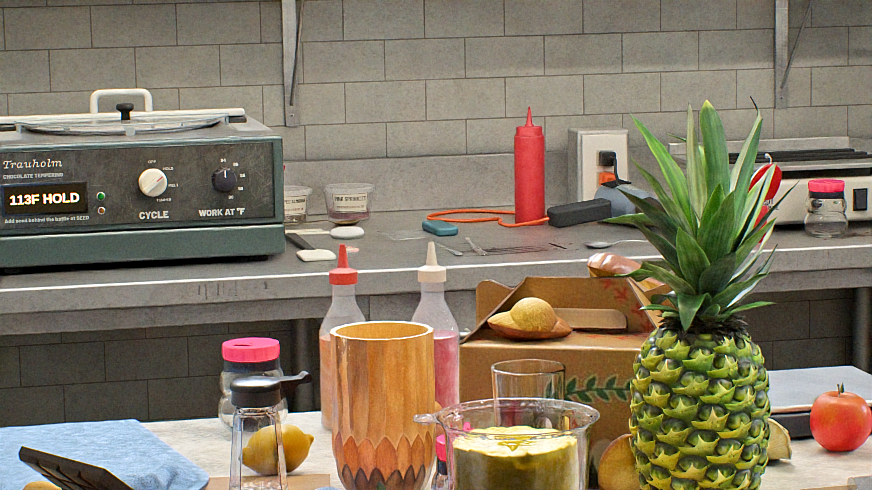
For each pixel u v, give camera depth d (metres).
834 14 4.129
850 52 4.147
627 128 4.070
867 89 4.165
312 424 2.246
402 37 3.952
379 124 3.965
